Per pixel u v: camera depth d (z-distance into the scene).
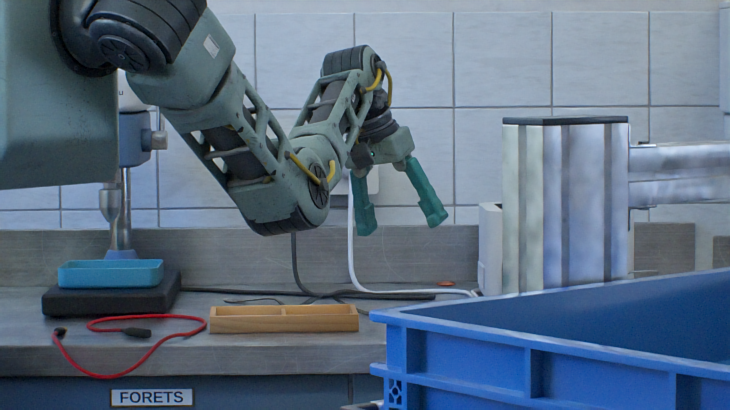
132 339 2.234
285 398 2.237
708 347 1.239
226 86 1.881
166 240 2.773
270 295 2.652
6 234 2.764
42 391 2.227
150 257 2.774
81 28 1.815
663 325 1.209
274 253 2.780
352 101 2.258
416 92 2.785
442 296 2.625
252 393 2.236
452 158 2.794
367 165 2.290
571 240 1.185
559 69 2.789
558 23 2.784
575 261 1.188
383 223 2.798
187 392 2.232
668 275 1.224
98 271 2.464
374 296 2.597
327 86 2.282
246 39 2.770
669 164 1.240
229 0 2.768
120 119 2.465
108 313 2.419
